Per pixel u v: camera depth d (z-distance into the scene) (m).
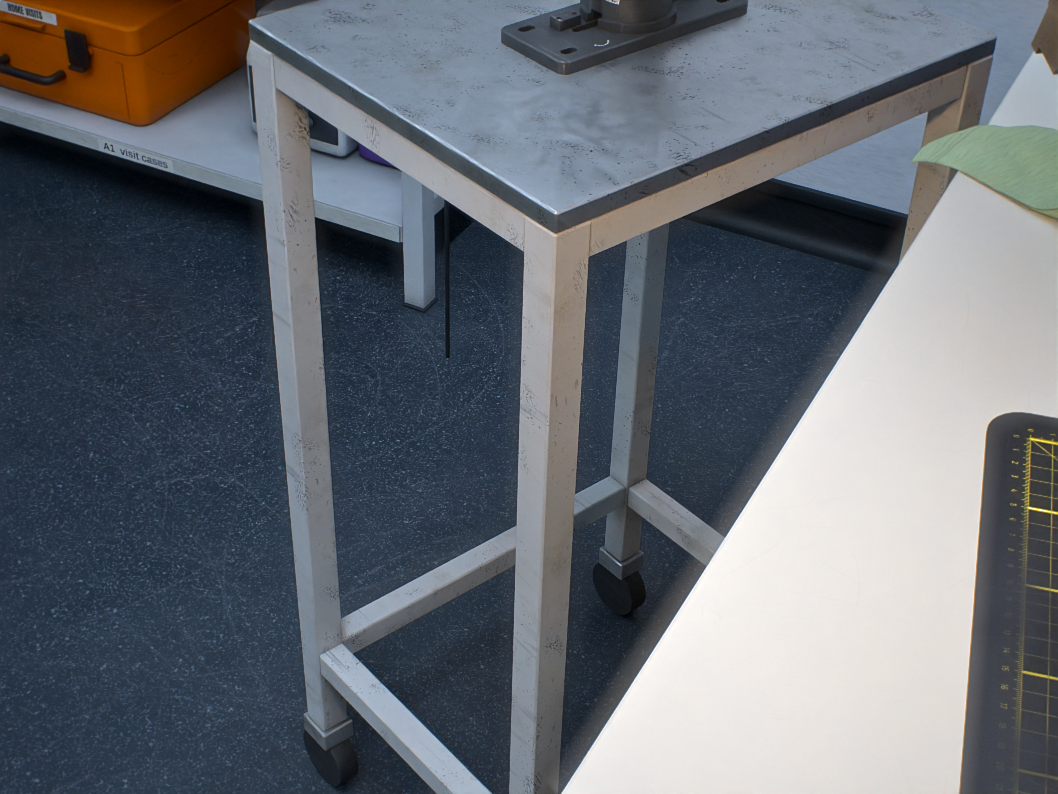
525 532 1.135
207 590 1.903
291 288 1.291
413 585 1.630
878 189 2.471
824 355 2.333
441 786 1.434
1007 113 0.988
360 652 1.830
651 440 2.160
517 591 1.178
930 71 1.154
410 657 1.826
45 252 2.496
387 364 2.283
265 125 1.212
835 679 0.601
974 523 0.675
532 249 0.994
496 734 1.738
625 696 0.592
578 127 1.049
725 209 2.619
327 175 2.434
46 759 1.690
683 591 1.927
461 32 1.164
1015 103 0.999
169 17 2.504
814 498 0.686
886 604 0.635
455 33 1.162
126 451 2.108
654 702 0.590
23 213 2.589
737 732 0.579
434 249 2.359
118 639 1.834
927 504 0.685
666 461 2.125
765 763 0.568
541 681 1.213
